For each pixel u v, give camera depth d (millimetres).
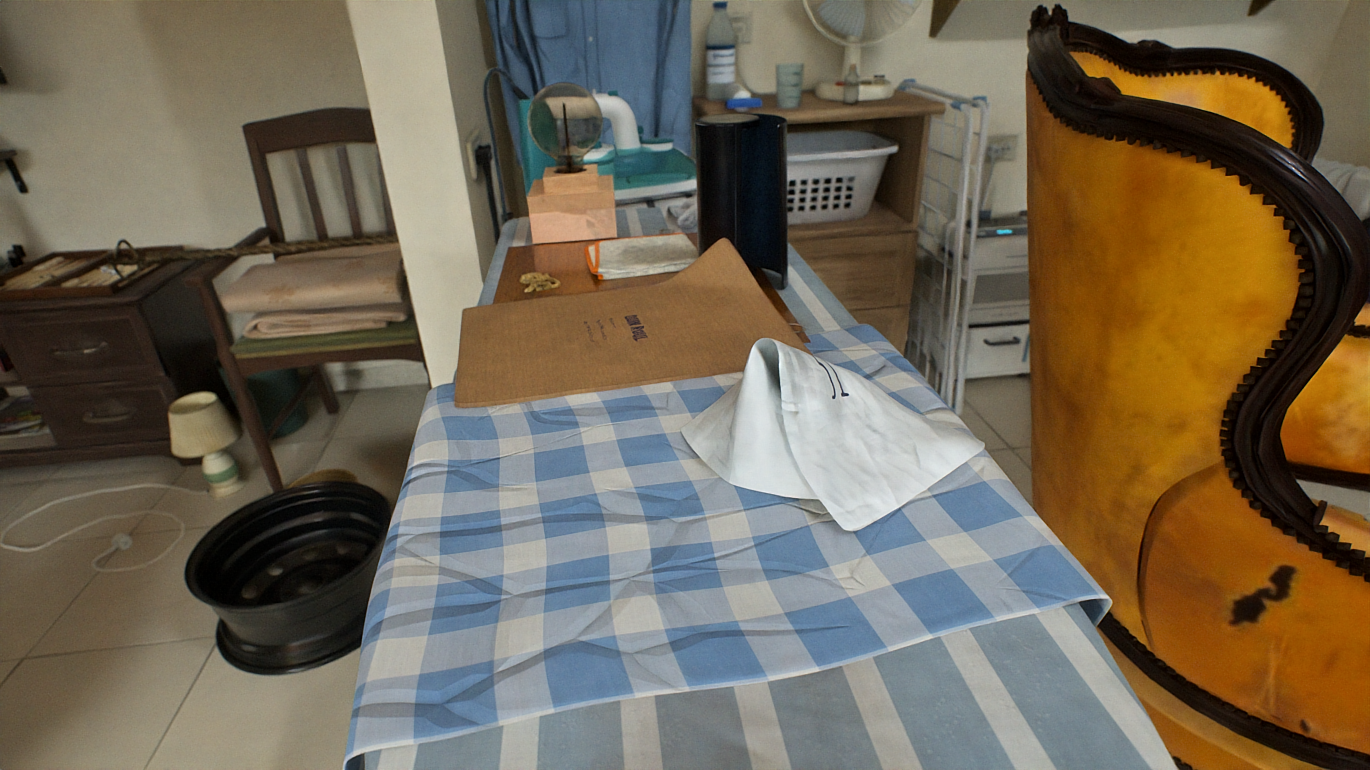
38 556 1827
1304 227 544
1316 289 552
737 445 455
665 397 566
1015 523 412
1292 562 663
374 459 2152
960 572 384
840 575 387
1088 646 339
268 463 1942
